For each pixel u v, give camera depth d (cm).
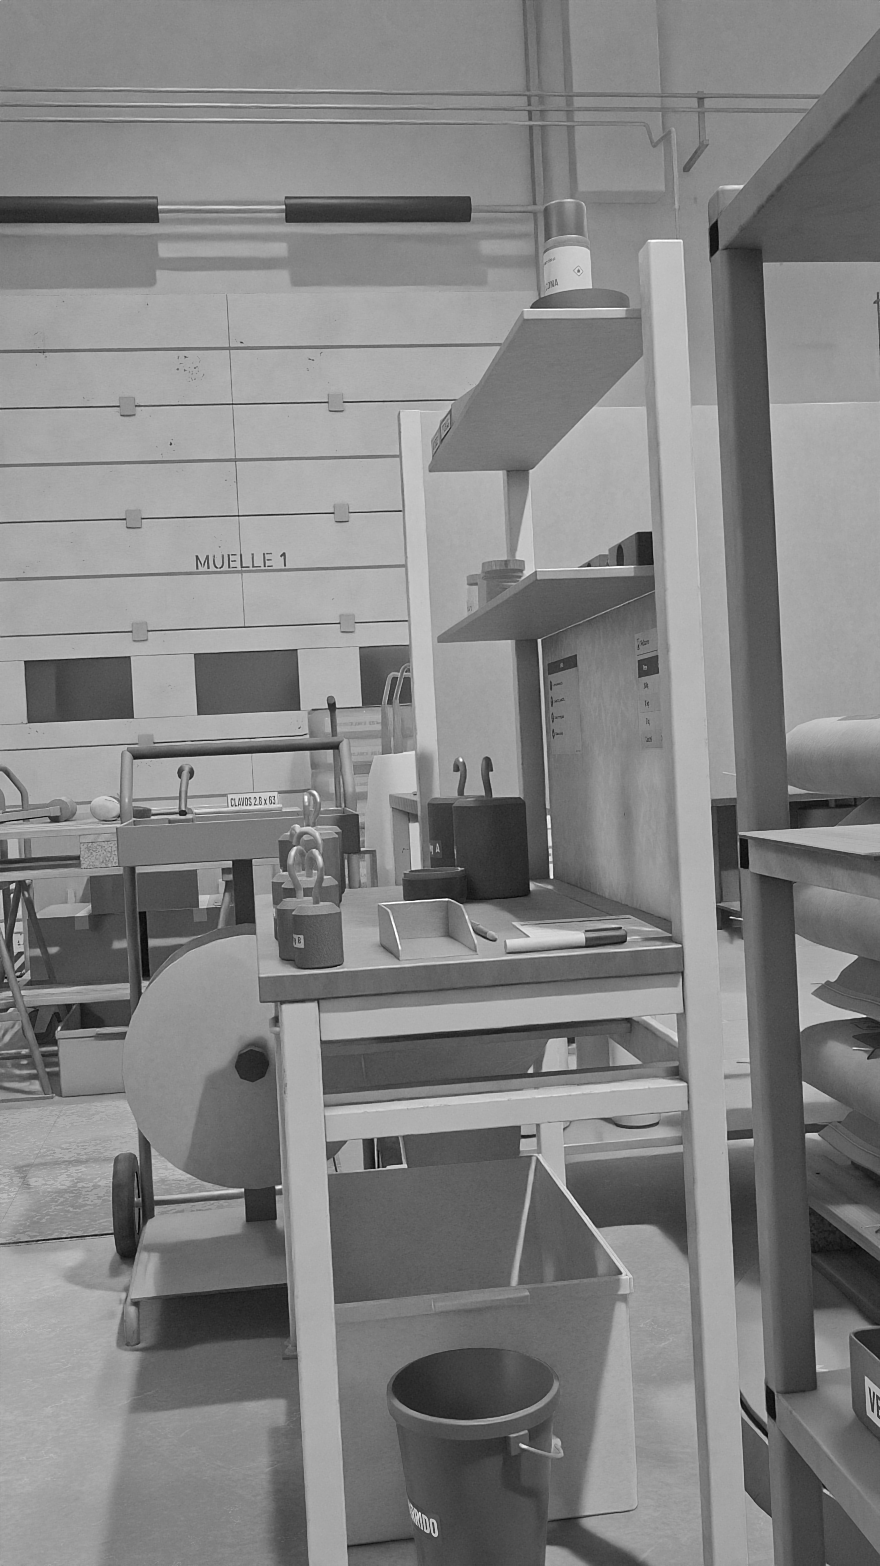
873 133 78.6
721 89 730.1
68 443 682.2
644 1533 175.0
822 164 82.5
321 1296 147.6
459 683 273.6
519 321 155.6
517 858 209.8
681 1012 153.0
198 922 516.8
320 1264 147.6
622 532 277.6
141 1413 214.7
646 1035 174.3
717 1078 153.0
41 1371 231.6
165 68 693.2
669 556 151.9
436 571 272.8
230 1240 264.2
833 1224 223.7
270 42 699.7
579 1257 205.8
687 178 728.1
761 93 732.9
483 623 202.8
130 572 686.5
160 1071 250.3
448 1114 149.7
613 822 196.2
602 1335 179.1
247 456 693.4
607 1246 190.4
